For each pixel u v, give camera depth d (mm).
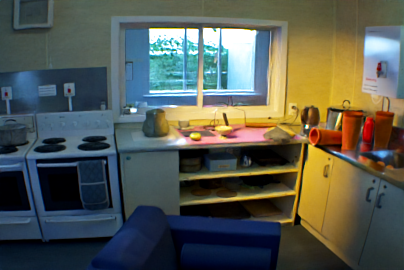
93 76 2837
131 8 2744
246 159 2879
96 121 2846
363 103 2982
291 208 3013
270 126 3065
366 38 2532
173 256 1647
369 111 2915
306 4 3090
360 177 2180
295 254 2561
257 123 3163
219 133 2669
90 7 2657
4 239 2442
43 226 2478
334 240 2471
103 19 2716
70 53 2737
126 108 3002
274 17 3059
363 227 2153
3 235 2431
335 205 2459
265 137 2703
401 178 1875
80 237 2579
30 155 2289
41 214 2447
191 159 2719
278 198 3248
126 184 2520
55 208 2463
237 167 2895
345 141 2442
